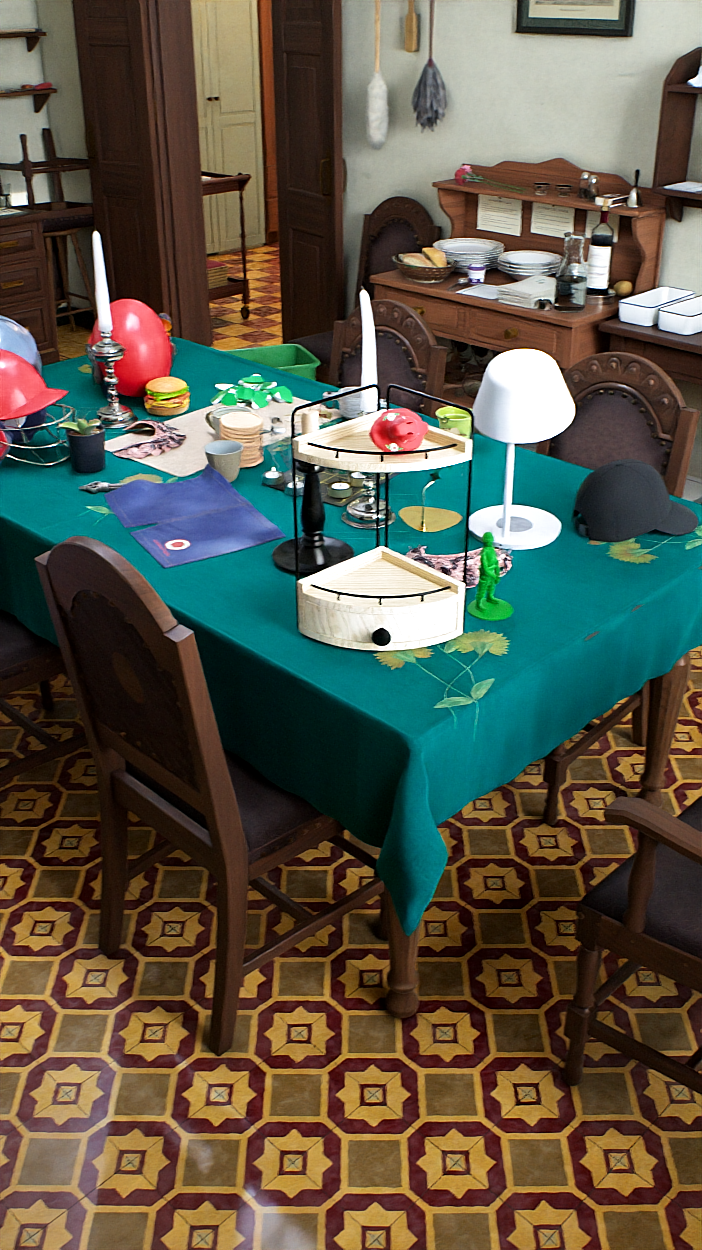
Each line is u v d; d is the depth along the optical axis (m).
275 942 2.141
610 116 3.804
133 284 5.946
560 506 2.467
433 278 4.022
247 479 2.610
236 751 2.101
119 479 2.616
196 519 2.414
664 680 2.522
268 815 2.013
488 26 4.009
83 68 5.540
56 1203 1.866
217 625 2.024
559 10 3.779
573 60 3.825
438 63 4.216
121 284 5.996
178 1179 1.905
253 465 2.676
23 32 5.797
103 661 1.936
